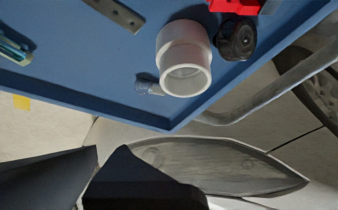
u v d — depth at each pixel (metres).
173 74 0.242
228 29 0.206
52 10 0.219
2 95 1.642
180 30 0.217
